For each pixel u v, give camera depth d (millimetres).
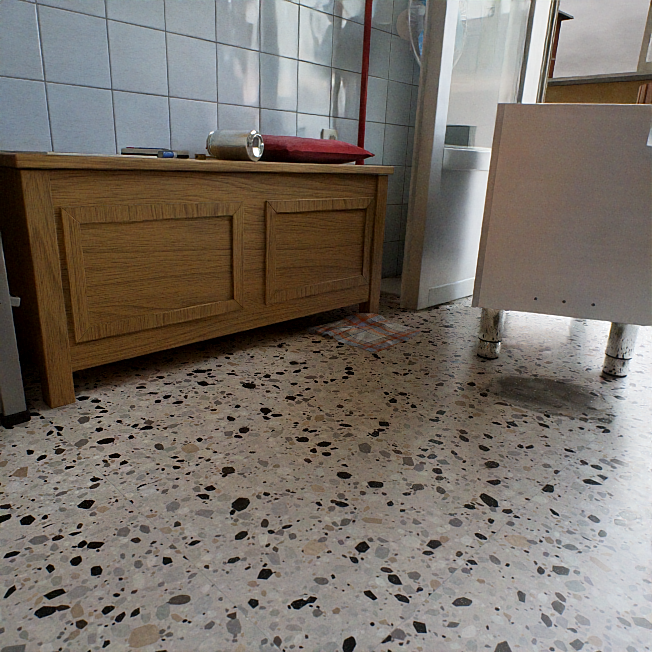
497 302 1237
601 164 1093
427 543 667
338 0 1672
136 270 1033
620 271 1139
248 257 1222
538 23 1797
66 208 908
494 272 1220
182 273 1108
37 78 1139
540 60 1922
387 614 559
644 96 2192
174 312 1110
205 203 1099
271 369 1197
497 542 673
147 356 1245
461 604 576
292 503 734
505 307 1234
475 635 538
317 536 671
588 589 603
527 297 1213
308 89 1673
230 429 926
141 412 974
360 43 1783
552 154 1116
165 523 684
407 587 596
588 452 898
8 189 927
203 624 539
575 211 1133
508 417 1012
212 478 783
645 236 1106
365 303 1593
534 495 773
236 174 1143
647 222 1097
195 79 1396
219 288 1185
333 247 1418
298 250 1329
